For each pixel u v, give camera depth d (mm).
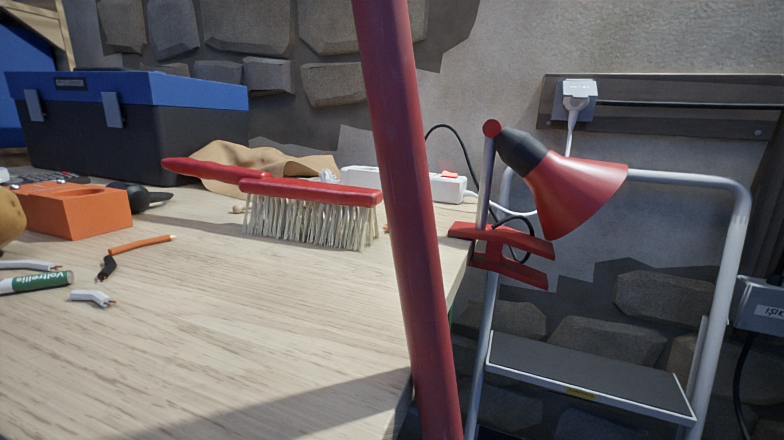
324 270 293
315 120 826
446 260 328
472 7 643
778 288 535
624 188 629
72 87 580
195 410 149
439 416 168
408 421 948
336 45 745
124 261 290
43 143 651
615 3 561
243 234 370
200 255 310
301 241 358
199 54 895
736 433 667
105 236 344
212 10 828
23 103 640
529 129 655
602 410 768
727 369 644
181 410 149
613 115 589
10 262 265
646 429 745
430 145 732
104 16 951
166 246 326
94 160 612
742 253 577
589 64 595
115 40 962
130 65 970
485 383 846
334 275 284
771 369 619
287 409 152
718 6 520
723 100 534
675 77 547
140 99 533
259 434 139
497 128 356
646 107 571
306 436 140
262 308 230
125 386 160
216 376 169
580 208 315
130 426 140
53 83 595
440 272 158
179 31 880
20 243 316
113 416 144
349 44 736
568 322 733
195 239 348
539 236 701
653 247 639
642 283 657
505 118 666
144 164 569
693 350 655
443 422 169
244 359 182
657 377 637
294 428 143
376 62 133
